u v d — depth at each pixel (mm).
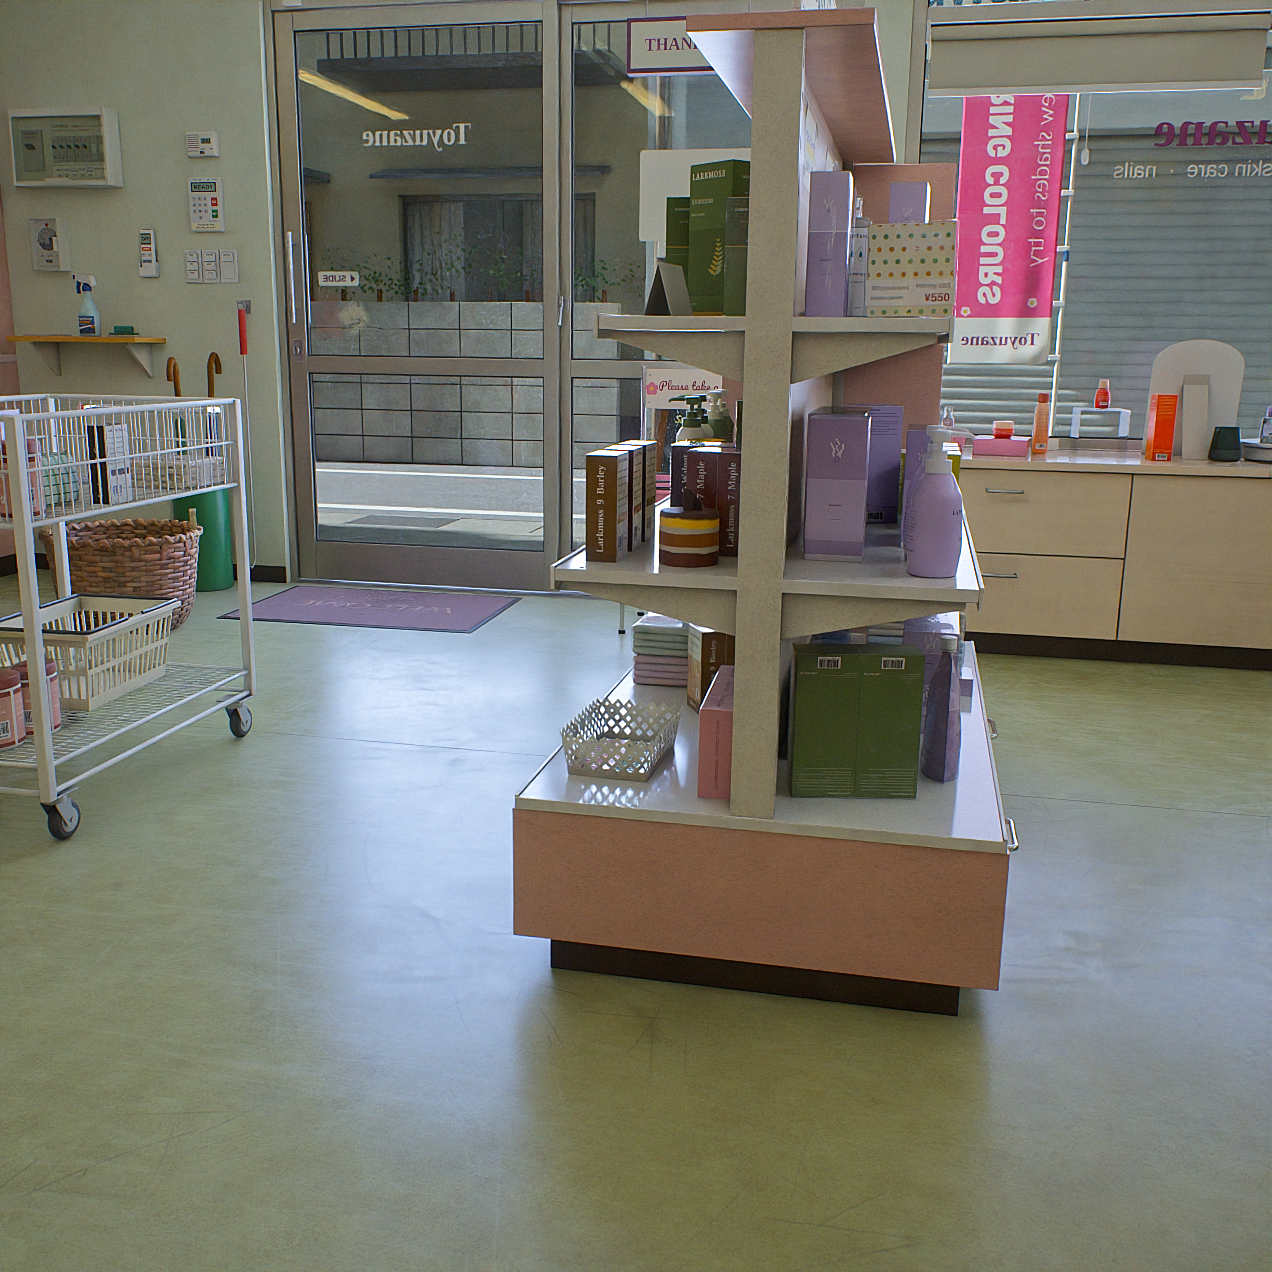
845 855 1751
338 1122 1534
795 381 1641
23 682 2423
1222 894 2207
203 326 4746
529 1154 1478
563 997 1833
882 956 1771
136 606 2908
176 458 2793
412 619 4266
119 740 2969
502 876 2244
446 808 2565
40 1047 1687
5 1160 1455
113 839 2386
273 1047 1694
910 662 1803
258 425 4784
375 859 2310
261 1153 1474
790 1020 1778
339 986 1856
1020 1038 1740
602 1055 1685
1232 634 3711
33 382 4952
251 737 3004
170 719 3137
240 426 2863
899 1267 1305
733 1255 1319
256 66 4488
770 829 1762
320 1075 1631
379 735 3032
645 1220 1370
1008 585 3821
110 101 4635
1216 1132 1536
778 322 1616
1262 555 3647
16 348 4936
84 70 4631
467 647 3910
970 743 2113
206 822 2475
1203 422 3834
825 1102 1587
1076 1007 1823
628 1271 1294
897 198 1702
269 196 4592
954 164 2639
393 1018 1770
